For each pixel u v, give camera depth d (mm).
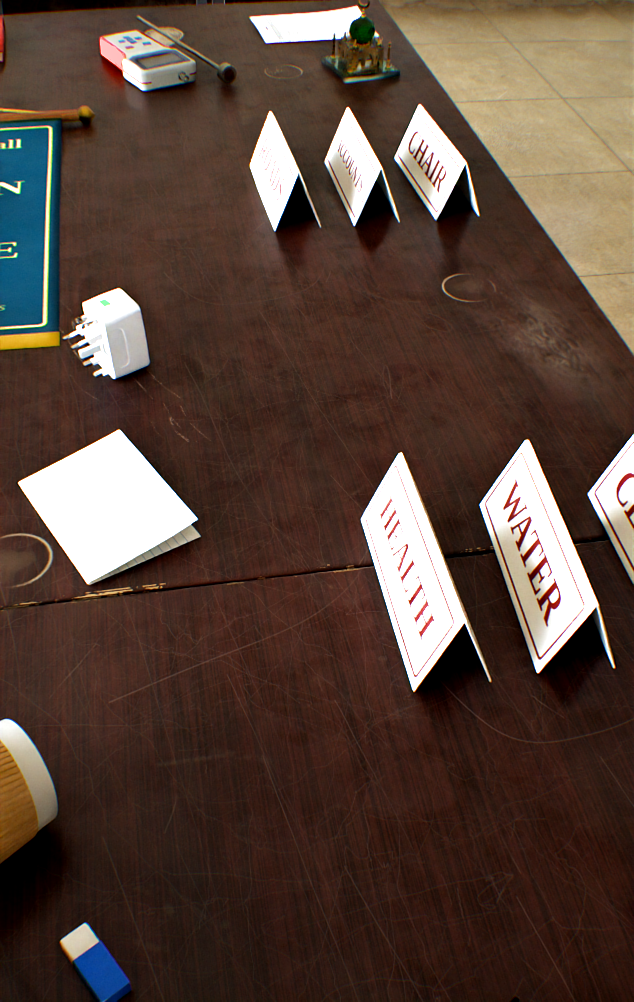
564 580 756
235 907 626
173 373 1036
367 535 863
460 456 950
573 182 3094
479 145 1465
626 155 3253
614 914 628
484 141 3299
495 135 3337
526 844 662
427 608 748
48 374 1028
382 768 700
